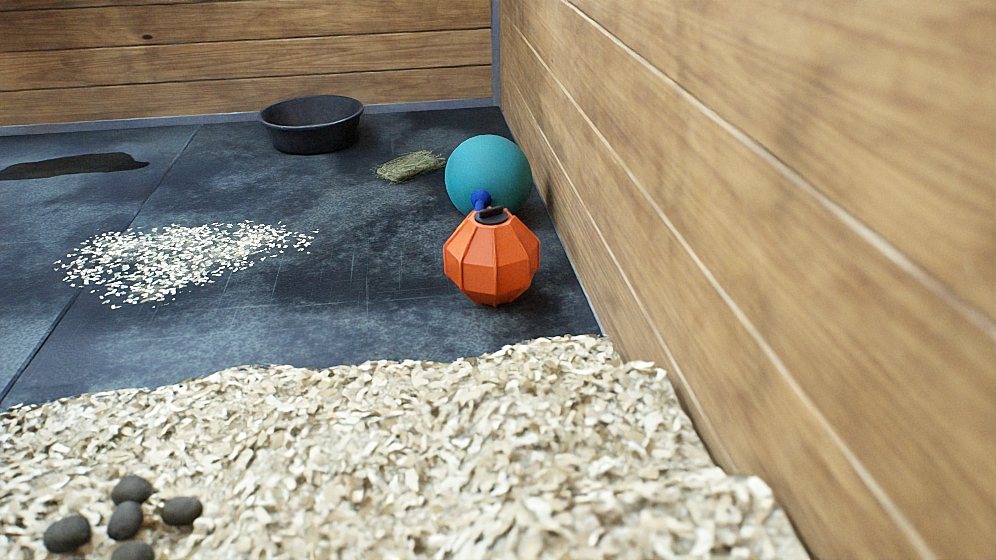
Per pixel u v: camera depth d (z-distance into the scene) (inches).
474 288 55.07
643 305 44.19
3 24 91.81
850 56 21.55
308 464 34.97
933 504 19.53
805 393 26.08
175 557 33.54
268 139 94.69
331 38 97.94
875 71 20.46
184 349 53.46
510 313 56.71
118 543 33.69
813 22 23.34
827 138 23.10
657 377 37.96
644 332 44.49
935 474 19.35
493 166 65.34
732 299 31.26
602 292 54.23
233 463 37.61
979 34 16.65
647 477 31.61
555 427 34.81
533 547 24.94
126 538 33.52
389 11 97.07
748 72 28.08
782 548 25.21
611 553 25.01
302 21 96.31
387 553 30.39
